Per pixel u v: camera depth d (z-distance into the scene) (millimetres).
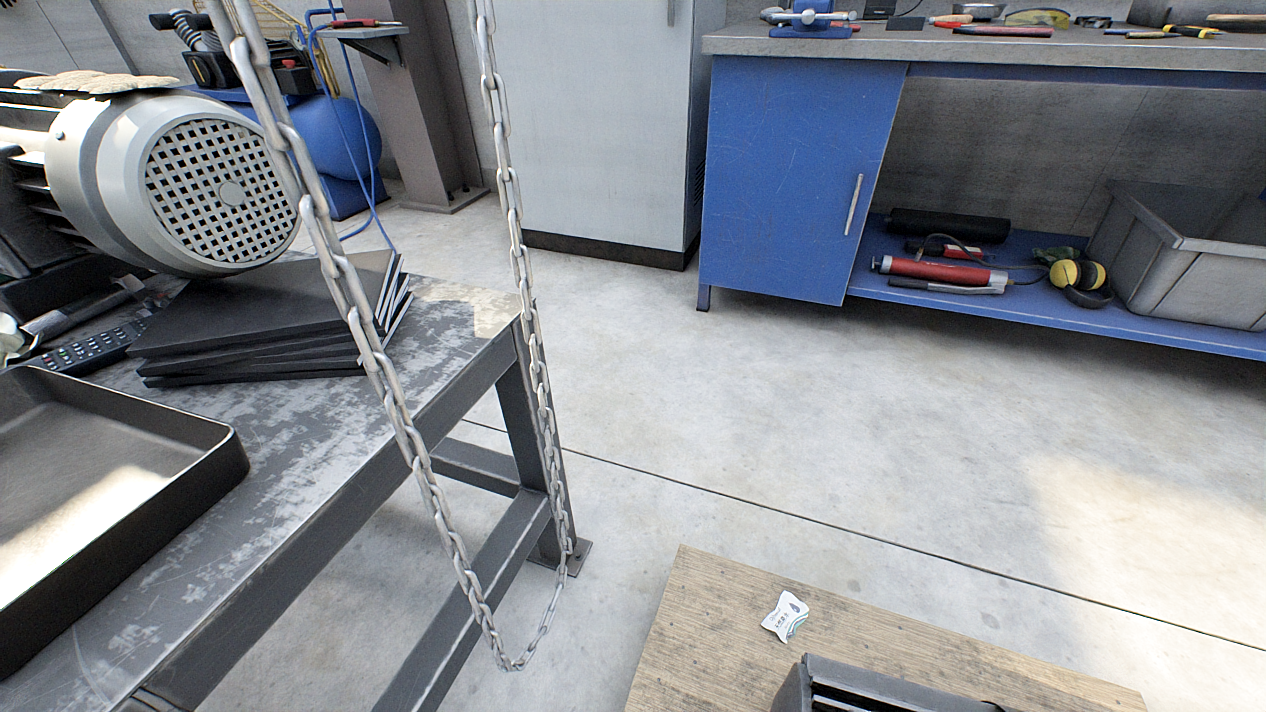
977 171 1936
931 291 1499
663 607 806
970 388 1427
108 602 344
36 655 317
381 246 2245
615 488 1163
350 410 496
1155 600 939
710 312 1768
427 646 661
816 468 1203
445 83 2487
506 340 625
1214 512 1090
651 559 1020
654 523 1087
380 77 2223
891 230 1824
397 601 957
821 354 1564
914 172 2014
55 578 313
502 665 475
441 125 2558
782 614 794
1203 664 851
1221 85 998
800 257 1508
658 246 1932
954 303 1446
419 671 637
